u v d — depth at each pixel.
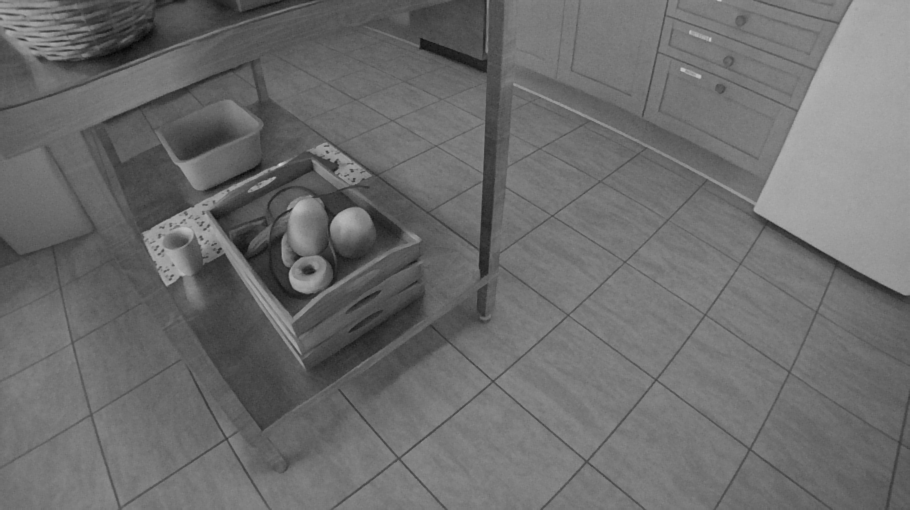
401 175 1.771
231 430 1.030
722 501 0.882
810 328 1.213
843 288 1.322
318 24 0.501
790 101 1.311
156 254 1.185
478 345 1.221
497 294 1.347
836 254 1.355
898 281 1.234
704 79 1.518
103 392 1.079
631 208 1.625
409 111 2.141
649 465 0.962
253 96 2.330
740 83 1.419
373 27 3.009
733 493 0.893
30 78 0.368
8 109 0.328
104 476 0.917
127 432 1.002
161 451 0.974
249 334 1.001
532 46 2.060
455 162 1.830
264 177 1.133
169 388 1.103
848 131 1.172
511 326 1.264
